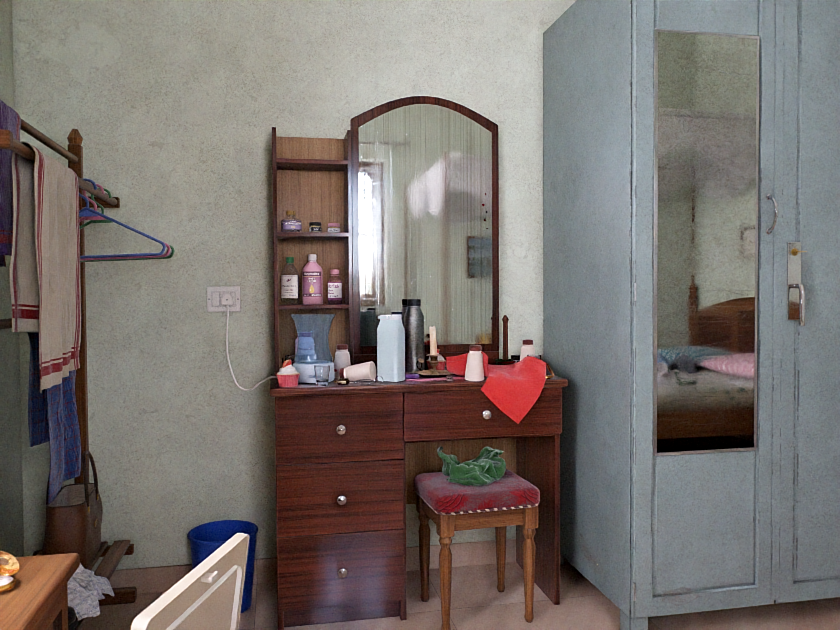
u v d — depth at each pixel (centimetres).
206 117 242.2
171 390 242.3
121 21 236.0
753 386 206.3
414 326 244.7
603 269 216.7
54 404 195.4
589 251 226.2
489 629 213.8
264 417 248.7
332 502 212.7
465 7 259.1
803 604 229.5
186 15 240.1
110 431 238.8
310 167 241.0
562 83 245.7
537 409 224.8
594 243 222.6
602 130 216.3
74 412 211.7
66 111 233.4
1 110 159.2
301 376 216.6
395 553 216.9
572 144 238.1
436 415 218.4
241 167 244.9
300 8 247.5
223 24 242.5
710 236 202.3
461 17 258.9
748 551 208.3
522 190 265.3
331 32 249.8
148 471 241.5
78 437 212.3
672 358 201.0
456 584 246.9
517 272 265.8
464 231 256.3
